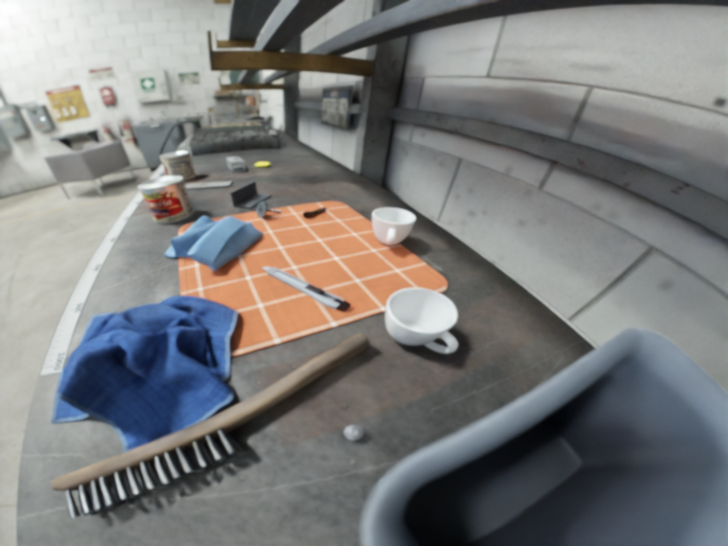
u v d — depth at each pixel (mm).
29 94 1760
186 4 1787
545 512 113
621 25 152
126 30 1762
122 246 354
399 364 241
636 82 183
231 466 150
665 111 175
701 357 207
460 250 422
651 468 99
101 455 132
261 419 185
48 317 1058
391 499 60
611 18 154
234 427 168
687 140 170
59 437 132
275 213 469
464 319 296
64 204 2278
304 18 216
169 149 3091
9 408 630
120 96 2434
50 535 71
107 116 2560
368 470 159
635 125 212
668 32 120
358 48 371
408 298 264
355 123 842
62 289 1241
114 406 154
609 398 143
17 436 558
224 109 3245
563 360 253
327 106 930
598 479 121
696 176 178
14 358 816
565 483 139
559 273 388
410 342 233
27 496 86
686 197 184
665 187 200
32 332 959
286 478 148
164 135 2900
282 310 281
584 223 326
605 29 169
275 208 487
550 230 381
